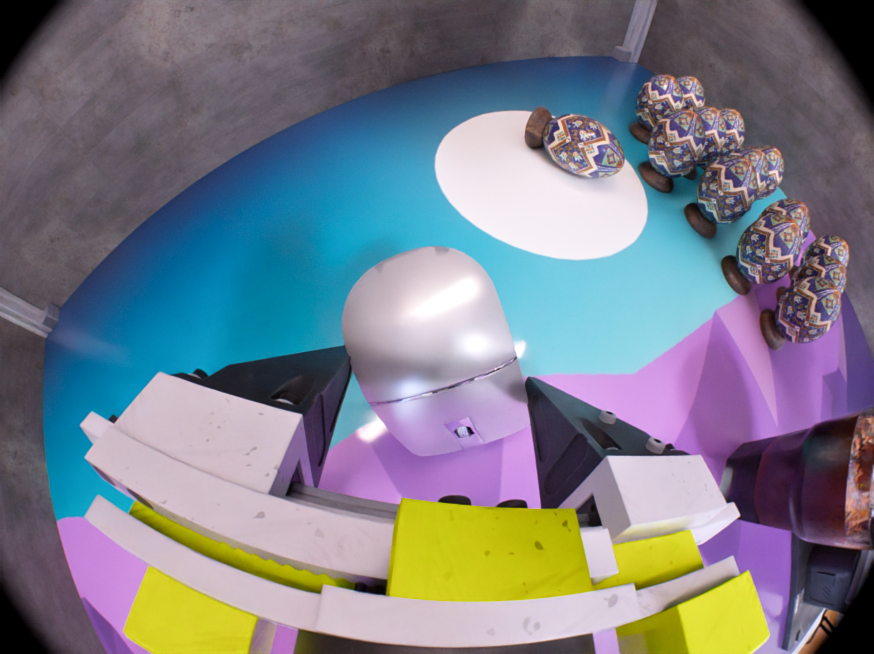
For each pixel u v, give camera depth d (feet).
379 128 0.995
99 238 0.852
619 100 1.058
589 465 0.238
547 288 0.733
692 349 0.652
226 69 0.698
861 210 0.405
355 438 0.641
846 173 0.416
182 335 0.756
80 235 0.762
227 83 0.748
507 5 0.877
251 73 0.769
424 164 0.904
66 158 0.494
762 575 0.379
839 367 0.544
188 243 0.882
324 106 1.065
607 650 0.409
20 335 0.645
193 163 0.937
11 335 0.580
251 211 0.896
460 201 0.840
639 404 0.621
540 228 0.795
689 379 0.627
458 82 1.103
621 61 1.255
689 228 0.784
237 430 0.177
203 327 0.759
